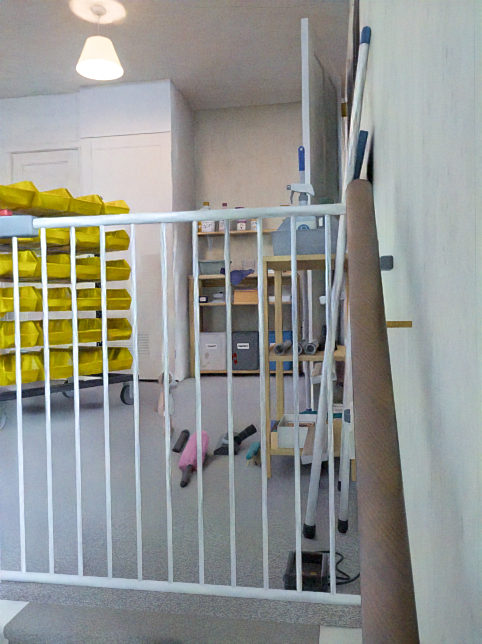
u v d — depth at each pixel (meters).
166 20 3.666
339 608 1.125
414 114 0.693
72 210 3.213
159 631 1.057
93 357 3.431
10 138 4.940
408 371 0.785
